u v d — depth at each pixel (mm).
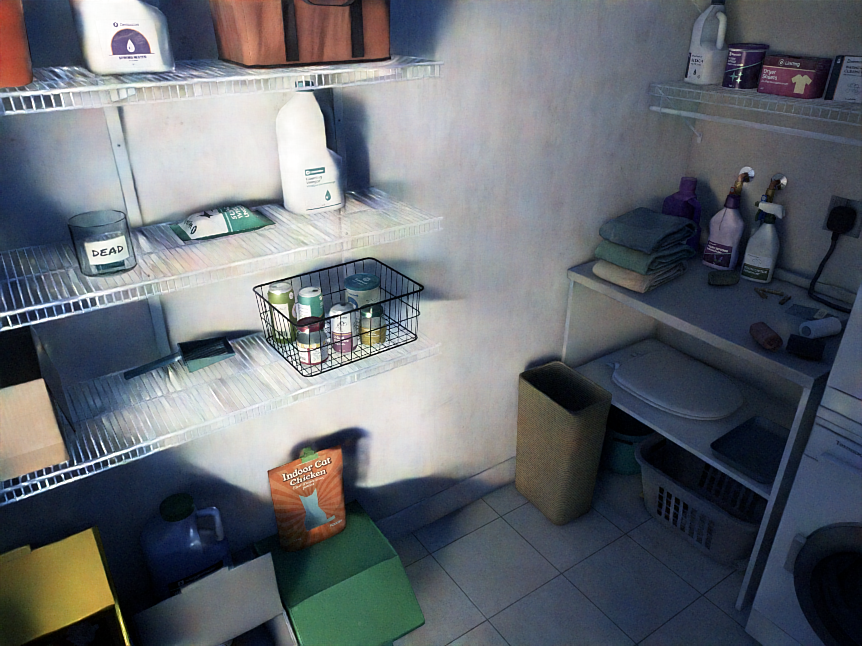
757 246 2204
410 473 2334
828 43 2031
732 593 2203
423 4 1662
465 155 1922
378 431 2162
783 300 2096
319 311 1680
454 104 1831
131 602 1822
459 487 2504
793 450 1841
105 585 1443
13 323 1414
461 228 2023
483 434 2484
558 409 2250
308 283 1790
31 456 1230
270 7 1193
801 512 1779
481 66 1833
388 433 2192
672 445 2617
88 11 1105
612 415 2826
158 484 1770
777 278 2272
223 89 1469
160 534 1695
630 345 2751
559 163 2152
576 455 2317
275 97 1542
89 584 1424
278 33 1219
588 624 2096
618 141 2272
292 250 1341
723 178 2435
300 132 1447
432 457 2368
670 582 2242
